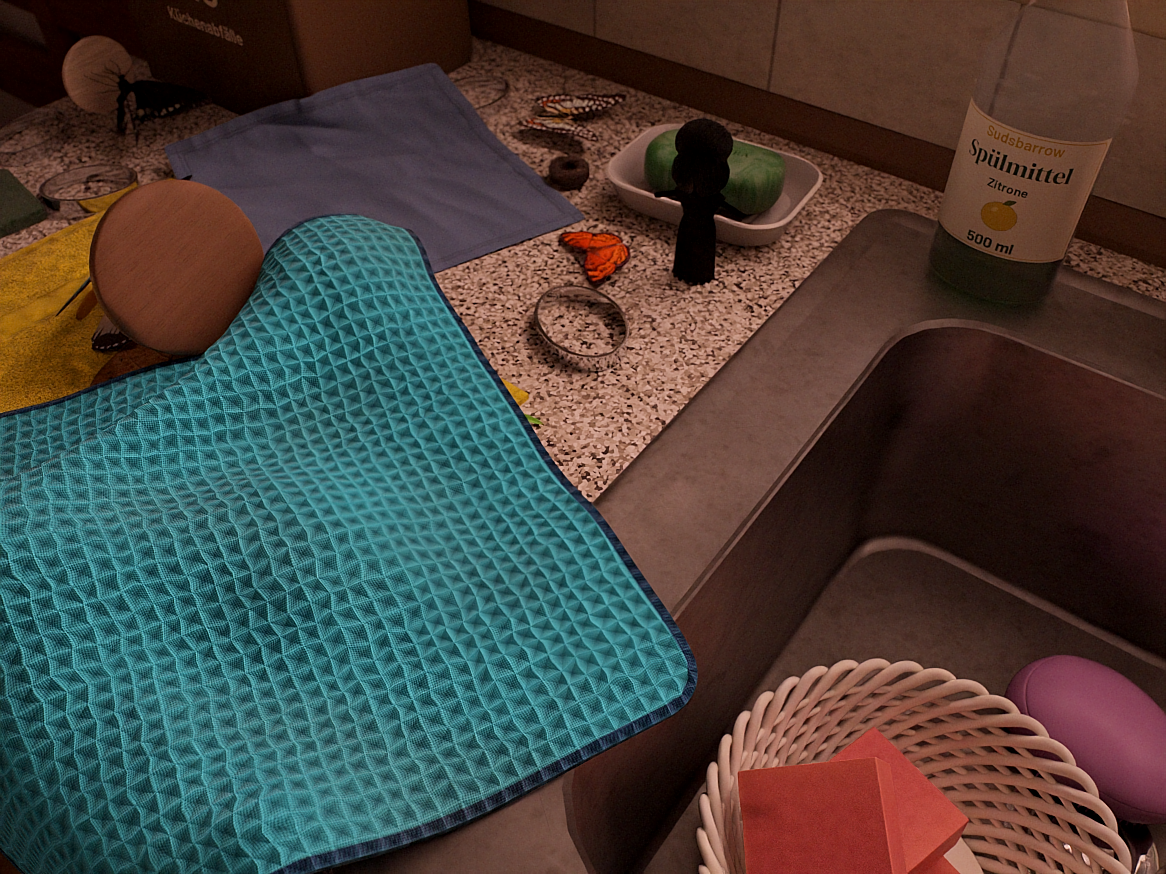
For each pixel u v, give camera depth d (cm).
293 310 45.7
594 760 37.8
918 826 43.8
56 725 33.6
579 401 48.4
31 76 129.4
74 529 36.7
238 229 49.7
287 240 49.1
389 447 44.5
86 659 35.0
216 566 37.8
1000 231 49.8
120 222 45.4
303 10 59.8
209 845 30.4
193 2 64.2
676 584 40.3
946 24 56.3
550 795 34.1
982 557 60.9
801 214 59.8
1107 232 56.8
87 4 108.8
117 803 32.1
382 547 39.7
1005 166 47.5
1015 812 47.3
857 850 40.2
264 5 59.7
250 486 40.7
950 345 53.2
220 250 49.2
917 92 59.9
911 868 42.5
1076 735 49.2
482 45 76.9
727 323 52.5
